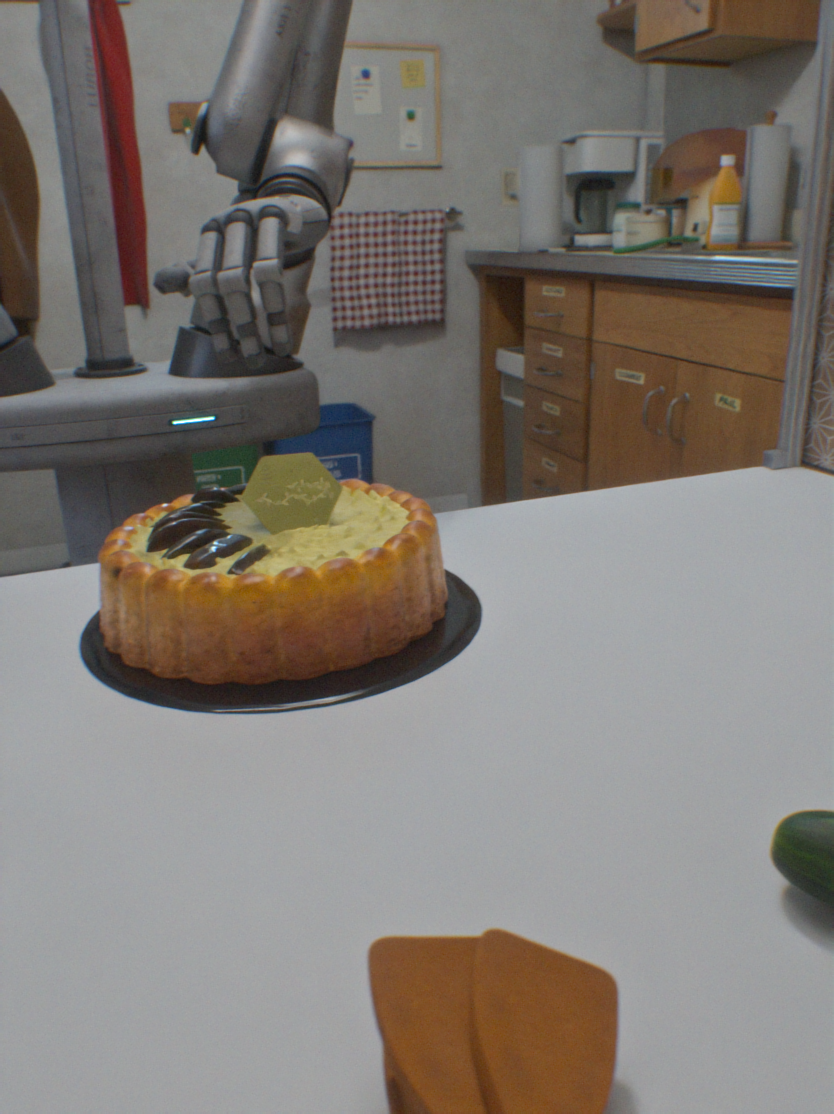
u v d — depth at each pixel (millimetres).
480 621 605
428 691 516
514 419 2850
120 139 2315
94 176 1013
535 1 2632
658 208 2632
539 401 2525
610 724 477
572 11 2677
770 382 1607
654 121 2813
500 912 347
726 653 551
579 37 2710
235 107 736
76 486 1054
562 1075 244
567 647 565
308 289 2694
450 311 2863
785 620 594
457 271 2828
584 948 328
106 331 1069
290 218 624
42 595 669
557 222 2489
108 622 567
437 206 2739
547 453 2522
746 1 2015
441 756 452
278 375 1056
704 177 2323
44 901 357
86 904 355
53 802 421
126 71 2272
